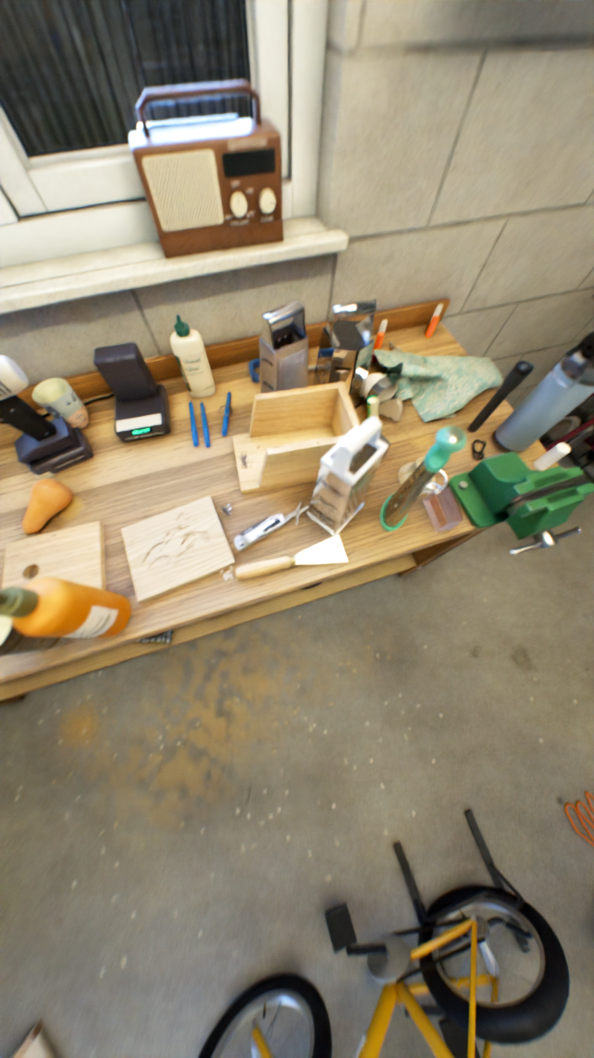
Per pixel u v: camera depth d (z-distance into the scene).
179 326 0.584
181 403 0.732
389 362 0.737
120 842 1.068
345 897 1.009
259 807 1.109
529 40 0.442
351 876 1.030
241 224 0.532
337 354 0.577
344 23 0.386
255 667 1.304
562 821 1.086
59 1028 0.890
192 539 0.572
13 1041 0.880
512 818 1.091
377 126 0.479
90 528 0.582
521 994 0.915
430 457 0.419
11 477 0.648
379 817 1.096
